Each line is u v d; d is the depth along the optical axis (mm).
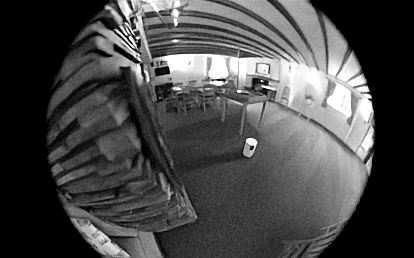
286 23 512
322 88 1944
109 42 53
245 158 1519
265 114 2883
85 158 91
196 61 4269
